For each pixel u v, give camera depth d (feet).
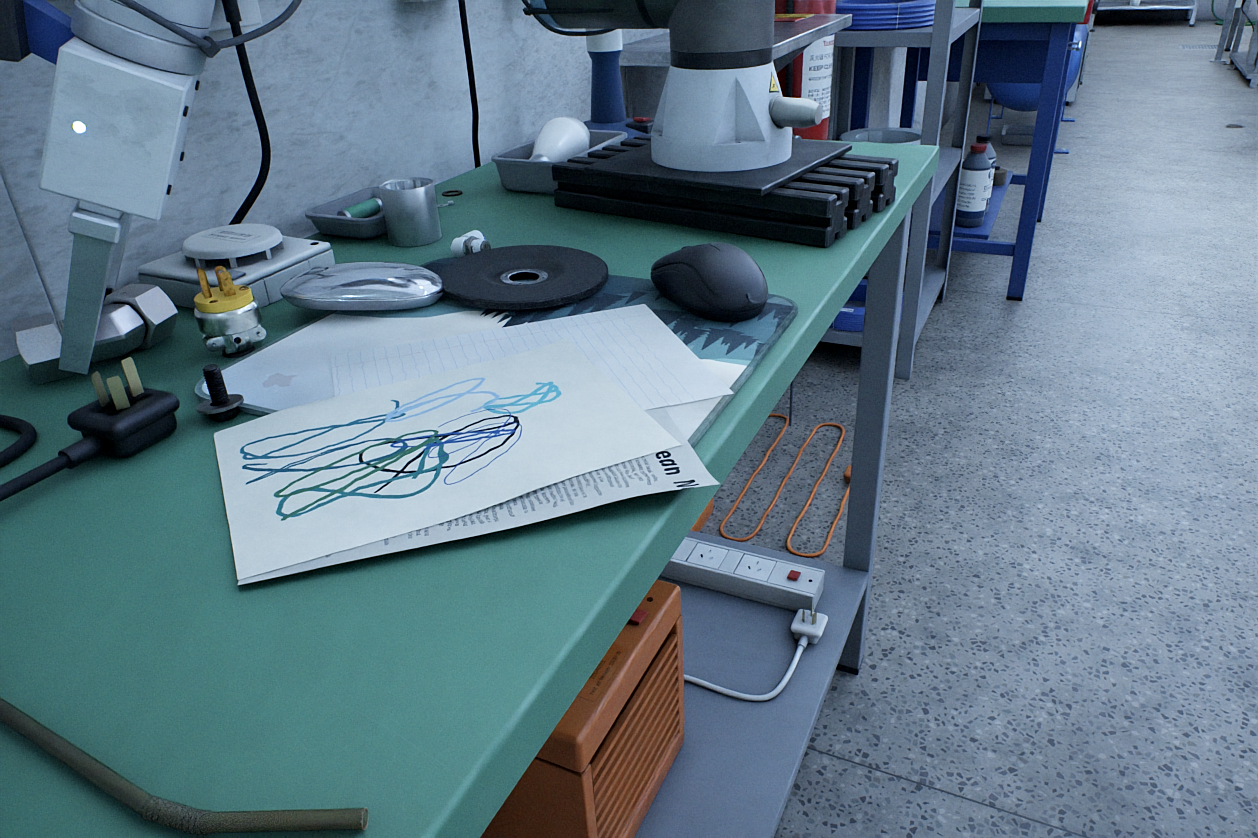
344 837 0.864
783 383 1.807
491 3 3.443
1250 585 4.923
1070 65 12.823
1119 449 6.215
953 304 8.656
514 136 3.739
